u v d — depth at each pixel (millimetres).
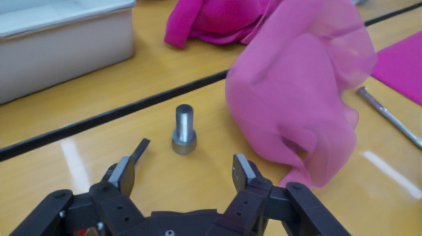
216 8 407
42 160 280
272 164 302
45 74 342
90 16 327
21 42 297
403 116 385
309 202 120
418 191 293
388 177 303
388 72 466
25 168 271
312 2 253
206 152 306
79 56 359
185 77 406
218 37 494
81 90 364
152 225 91
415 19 669
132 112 365
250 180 145
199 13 445
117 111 347
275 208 134
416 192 292
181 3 401
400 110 395
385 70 470
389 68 476
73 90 362
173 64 428
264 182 135
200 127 333
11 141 293
